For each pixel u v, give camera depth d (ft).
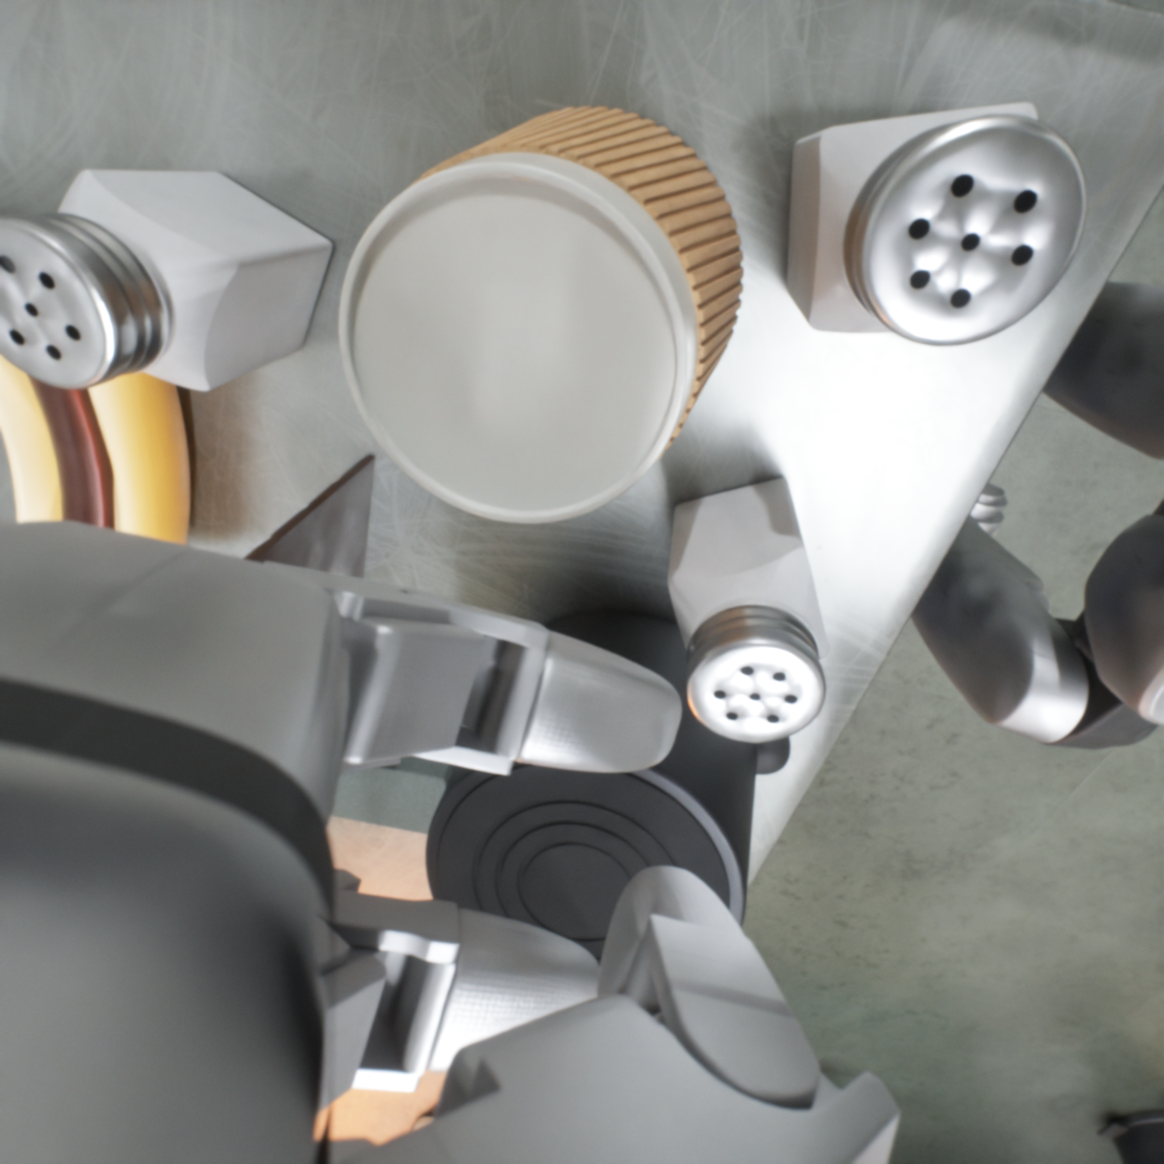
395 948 0.366
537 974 0.388
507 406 0.454
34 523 0.192
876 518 0.835
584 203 0.383
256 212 0.701
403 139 0.693
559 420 0.454
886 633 0.921
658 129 0.623
